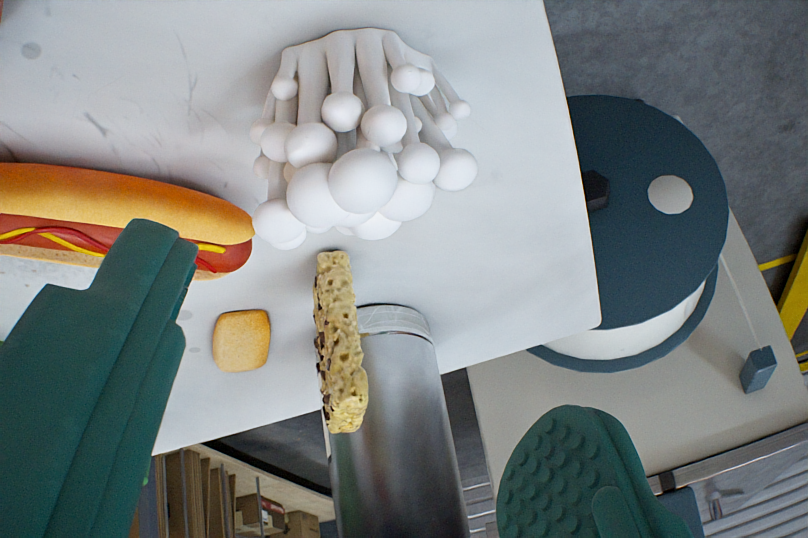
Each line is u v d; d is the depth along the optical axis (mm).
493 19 207
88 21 179
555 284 390
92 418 50
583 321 444
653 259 791
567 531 92
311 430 2719
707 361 931
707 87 1169
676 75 1138
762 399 871
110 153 239
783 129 1295
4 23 168
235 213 261
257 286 347
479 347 458
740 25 999
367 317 375
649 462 915
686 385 933
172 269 73
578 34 1038
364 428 348
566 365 958
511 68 230
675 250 783
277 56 212
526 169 288
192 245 80
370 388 356
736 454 852
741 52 1068
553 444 104
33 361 50
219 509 2364
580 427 99
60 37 182
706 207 785
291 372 450
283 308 372
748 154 1386
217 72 213
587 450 94
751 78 1138
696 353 944
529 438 112
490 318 420
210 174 262
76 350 54
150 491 1796
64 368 51
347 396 285
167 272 72
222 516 2353
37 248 242
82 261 252
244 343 375
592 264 375
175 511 2130
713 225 772
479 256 351
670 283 770
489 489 3574
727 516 2920
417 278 363
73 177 225
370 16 201
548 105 250
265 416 518
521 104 249
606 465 90
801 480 2797
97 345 56
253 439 2725
